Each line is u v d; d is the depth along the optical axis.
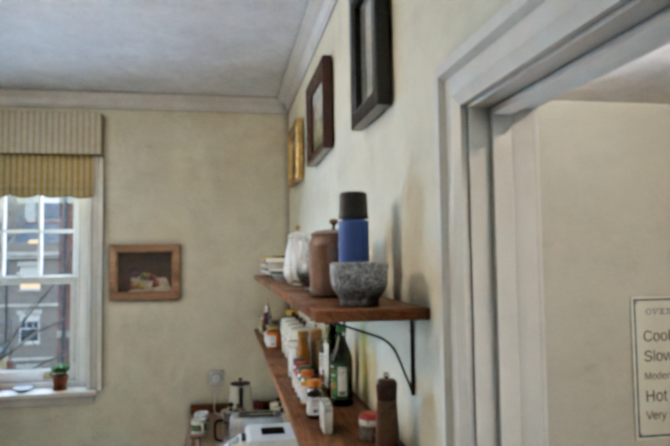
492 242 1.058
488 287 1.052
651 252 1.248
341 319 1.232
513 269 1.048
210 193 3.967
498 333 1.037
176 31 2.831
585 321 1.214
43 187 3.760
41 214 3.957
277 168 4.052
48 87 3.719
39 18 2.658
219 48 3.067
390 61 1.563
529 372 1.055
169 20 2.699
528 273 1.066
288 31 2.849
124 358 3.817
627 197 1.246
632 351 1.226
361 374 1.906
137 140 3.909
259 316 3.974
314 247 1.638
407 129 1.419
